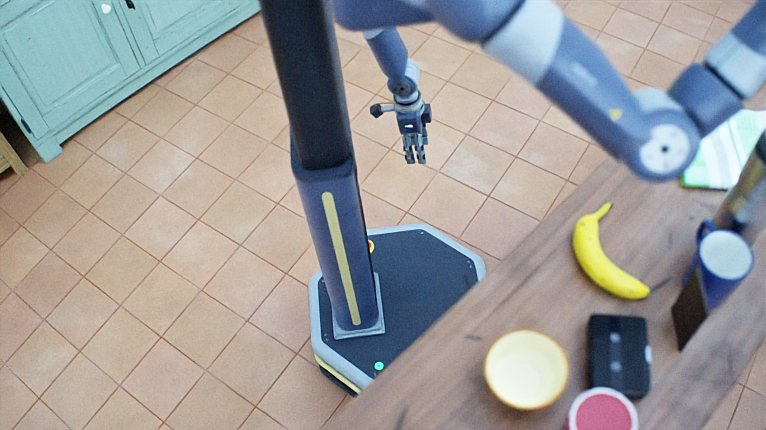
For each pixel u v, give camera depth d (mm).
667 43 2664
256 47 2809
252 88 2665
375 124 2504
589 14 2792
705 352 893
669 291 953
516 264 1000
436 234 1903
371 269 1566
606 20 2765
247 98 2635
